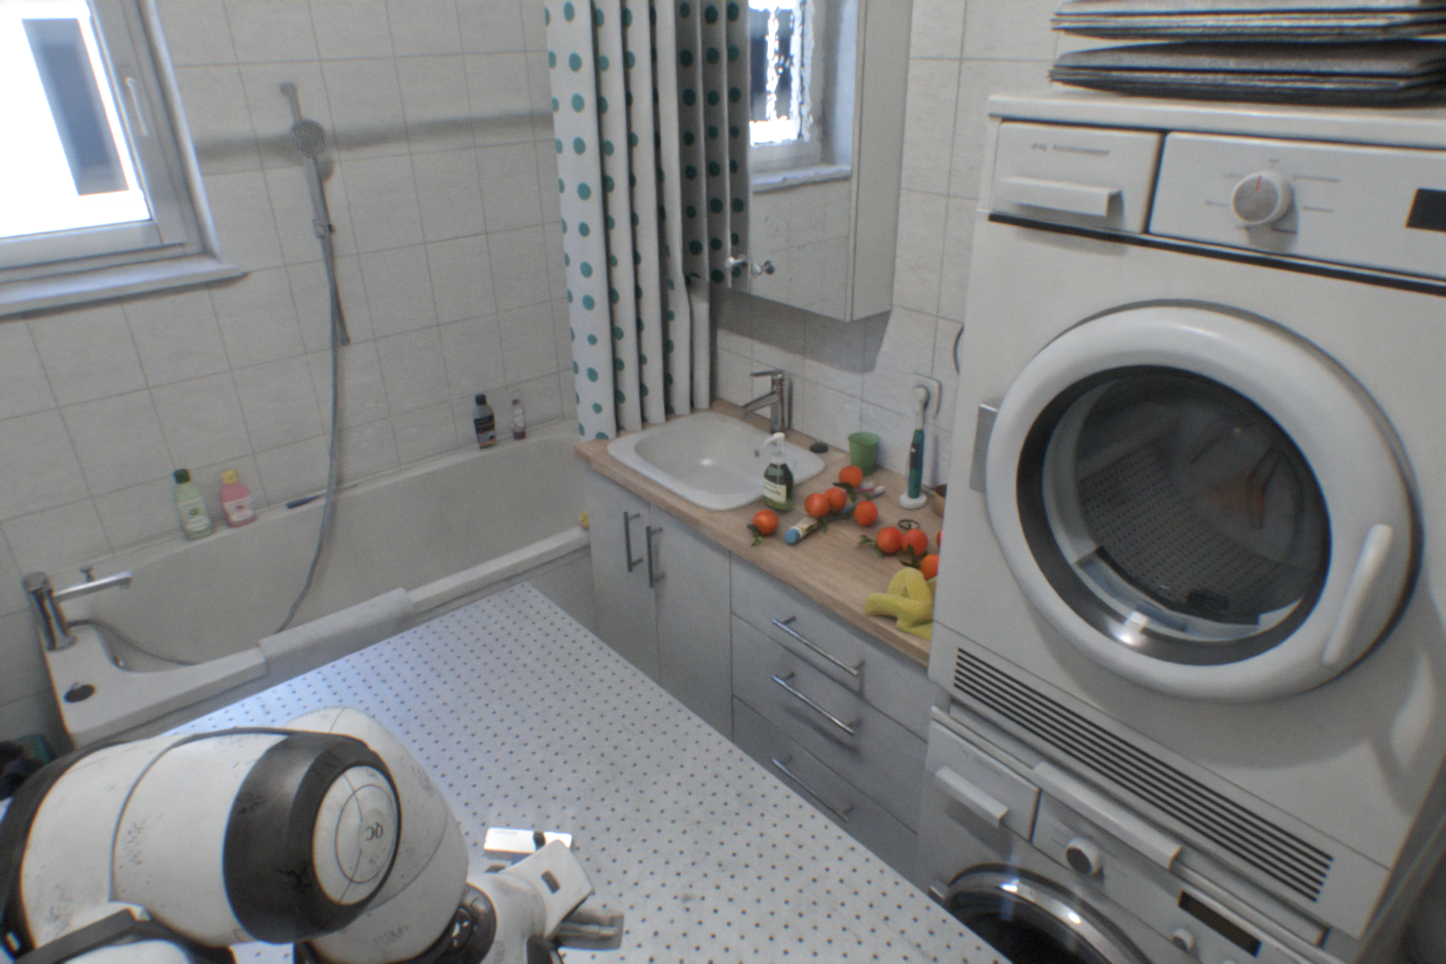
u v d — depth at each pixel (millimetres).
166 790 467
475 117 2695
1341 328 841
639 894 1185
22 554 2337
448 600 2314
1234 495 1381
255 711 1516
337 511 2767
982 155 1771
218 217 2360
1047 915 1340
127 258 2414
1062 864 1340
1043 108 994
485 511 3089
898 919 1145
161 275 2308
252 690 2070
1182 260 932
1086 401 1116
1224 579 1314
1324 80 838
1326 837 1003
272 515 2666
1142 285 971
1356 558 847
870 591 1754
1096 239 995
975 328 1152
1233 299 906
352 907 471
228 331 2467
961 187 1829
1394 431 836
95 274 2331
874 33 1748
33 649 2427
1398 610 882
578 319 2312
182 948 456
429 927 628
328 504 2645
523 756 1411
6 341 2167
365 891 479
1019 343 1109
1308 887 1036
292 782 457
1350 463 828
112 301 2275
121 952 433
